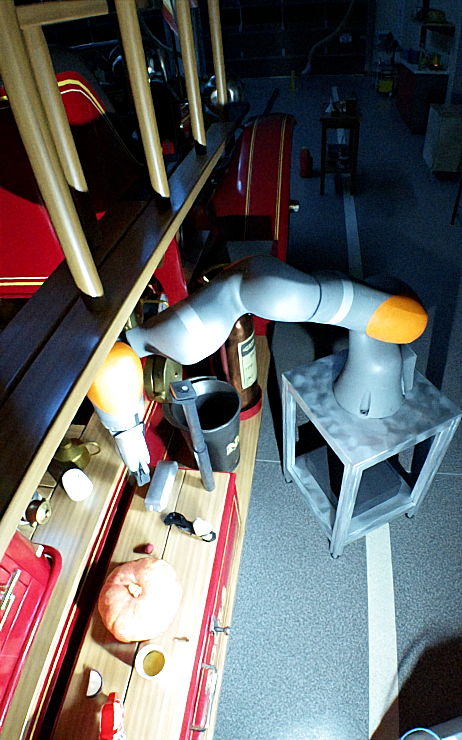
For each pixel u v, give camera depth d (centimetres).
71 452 107.8
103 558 105.9
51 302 58.2
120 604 83.5
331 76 1030.2
